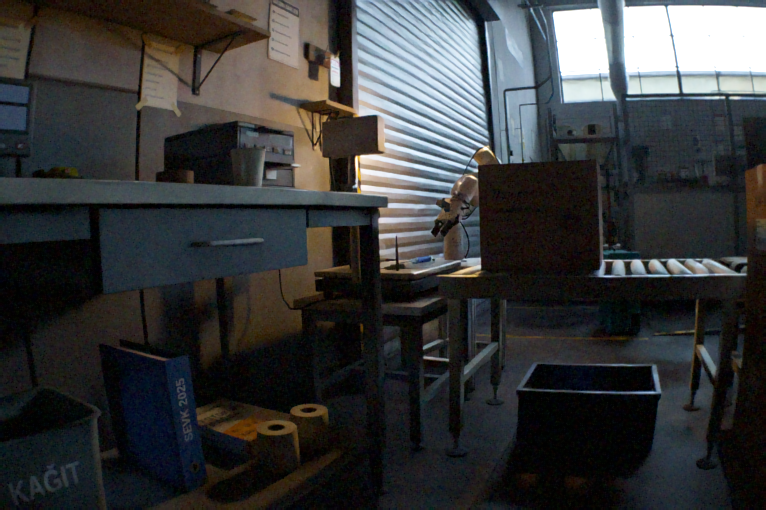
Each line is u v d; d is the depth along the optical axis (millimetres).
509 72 5939
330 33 2267
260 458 1121
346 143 1698
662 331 2999
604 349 2769
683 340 2738
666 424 1601
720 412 1204
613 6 4376
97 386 1163
